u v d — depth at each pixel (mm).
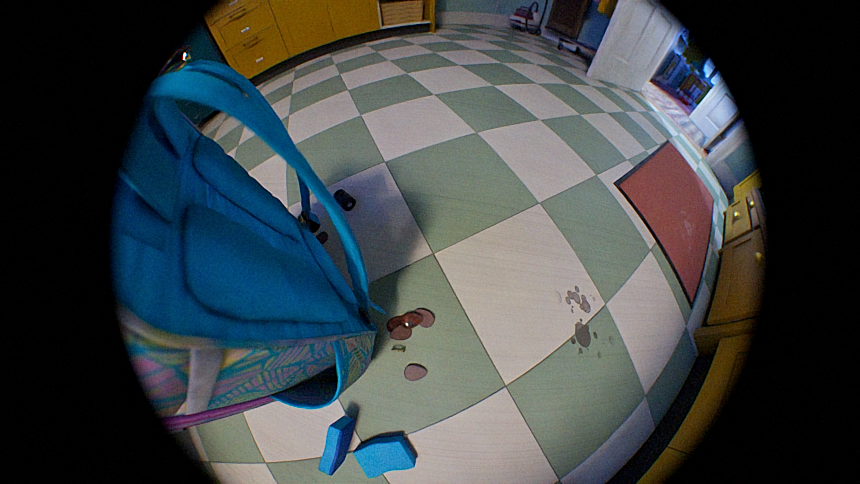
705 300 341
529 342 341
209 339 52
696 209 501
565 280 388
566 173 512
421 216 444
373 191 471
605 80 967
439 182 482
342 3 727
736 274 242
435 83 714
